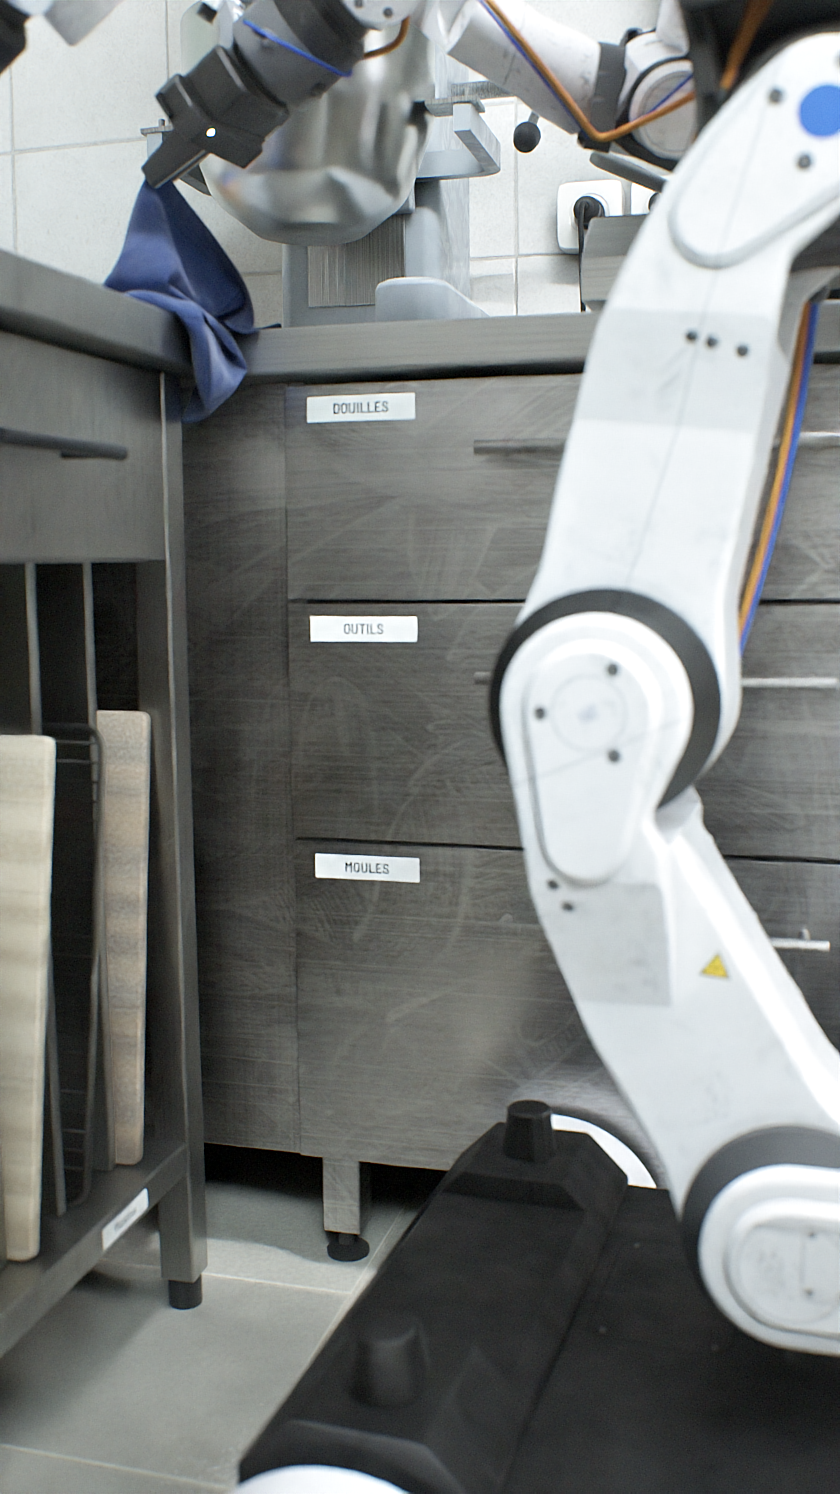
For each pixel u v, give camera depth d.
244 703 1.322
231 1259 1.400
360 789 1.282
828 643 1.158
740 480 0.811
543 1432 0.840
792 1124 0.849
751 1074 0.854
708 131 0.764
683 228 0.766
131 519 1.134
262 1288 1.342
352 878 1.295
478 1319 0.929
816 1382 0.887
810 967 1.197
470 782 1.254
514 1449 0.817
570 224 1.789
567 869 0.822
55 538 1.018
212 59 1.105
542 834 0.826
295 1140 1.369
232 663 1.320
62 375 1.020
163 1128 1.278
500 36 1.096
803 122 0.739
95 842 1.146
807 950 1.152
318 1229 1.463
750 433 0.806
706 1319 0.965
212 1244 1.431
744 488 0.811
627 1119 1.257
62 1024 1.205
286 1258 1.401
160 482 1.183
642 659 0.801
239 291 1.215
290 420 1.253
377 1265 1.386
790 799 1.183
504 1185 1.103
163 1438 1.106
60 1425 1.123
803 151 0.741
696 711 0.814
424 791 1.266
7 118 2.010
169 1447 1.094
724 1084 0.860
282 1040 1.358
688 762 0.823
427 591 1.241
